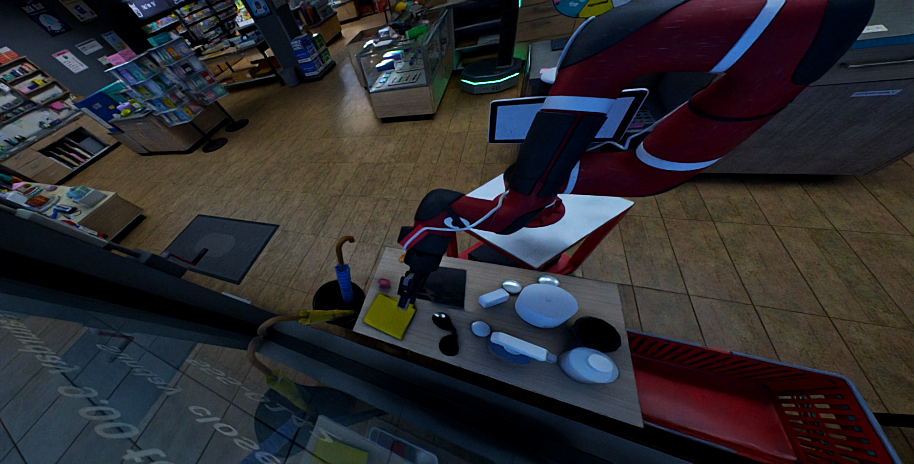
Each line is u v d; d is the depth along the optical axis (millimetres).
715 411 885
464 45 2984
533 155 487
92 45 5648
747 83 352
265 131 3896
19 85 4849
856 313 1011
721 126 412
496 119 689
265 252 2178
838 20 282
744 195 1407
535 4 2467
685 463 660
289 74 4714
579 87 422
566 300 618
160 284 798
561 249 848
